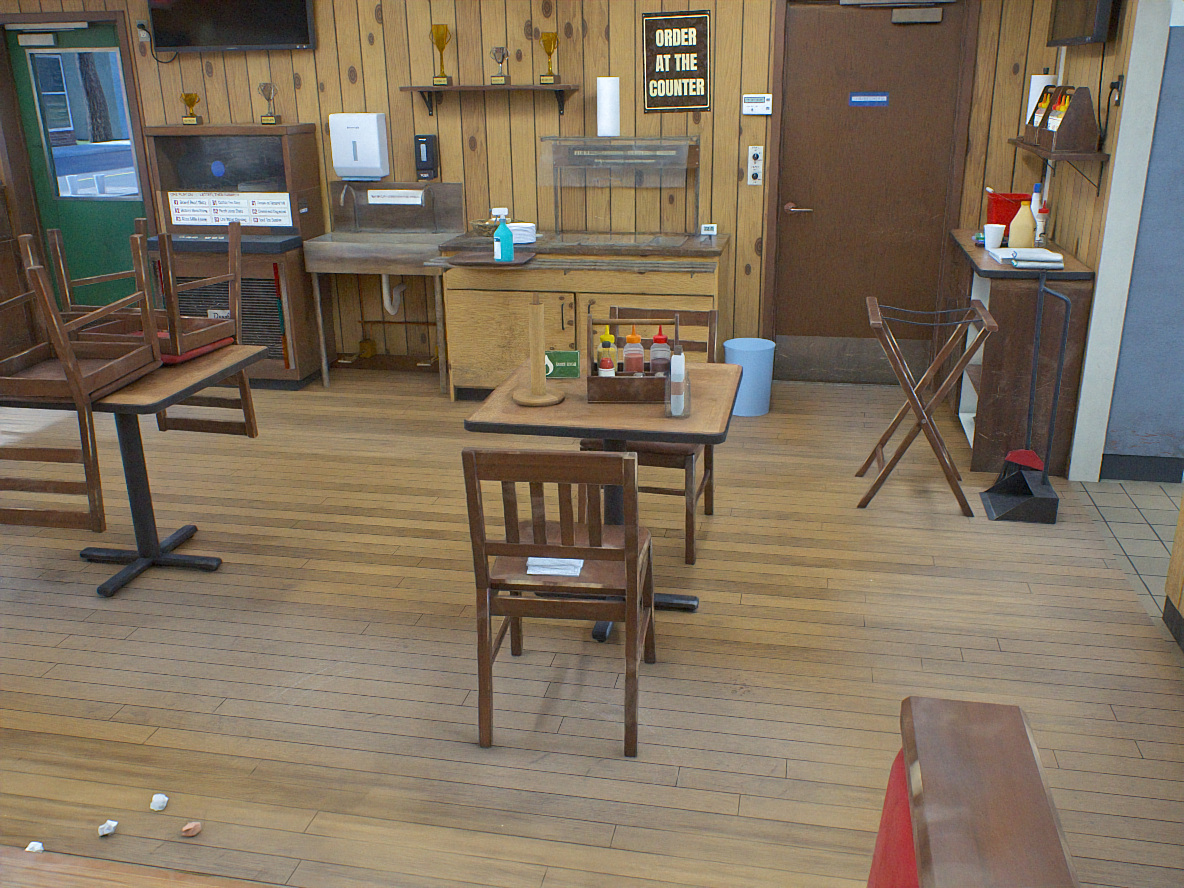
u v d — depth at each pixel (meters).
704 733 2.856
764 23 5.385
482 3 5.627
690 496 3.762
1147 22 3.947
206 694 3.070
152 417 5.604
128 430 3.689
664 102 5.609
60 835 2.503
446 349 6.235
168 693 3.077
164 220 6.417
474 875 2.360
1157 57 3.978
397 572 3.810
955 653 3.230
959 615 3.454
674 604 3.494
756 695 3.027
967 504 4.196
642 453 3.776
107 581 3.678
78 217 6.700
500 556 2.882
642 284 5.362
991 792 0.953
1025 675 3.107
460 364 5.685
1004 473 4.483
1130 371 4.402
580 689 3.068
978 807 0.934
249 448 5.112
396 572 3.810
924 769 0.986
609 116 5.462
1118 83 4.093
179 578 3.787
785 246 5.810
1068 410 4.515
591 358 3.180
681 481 4.622
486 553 2.671
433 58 5.774
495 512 4.322
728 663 3.193
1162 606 3.494
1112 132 4.185
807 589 3.642
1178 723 2.870
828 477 4.644
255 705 3.012
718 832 2.483
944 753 1.008
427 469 4.806
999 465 4.653
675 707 2.975
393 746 2.819
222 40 5.866
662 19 5.474
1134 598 3.549
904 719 1.074
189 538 4.117
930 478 4.617
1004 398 4.552
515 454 2.518
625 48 5.559
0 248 6.512
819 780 2.660
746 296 5.868
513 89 5.548
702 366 3.571
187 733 2.888
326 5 5.793
